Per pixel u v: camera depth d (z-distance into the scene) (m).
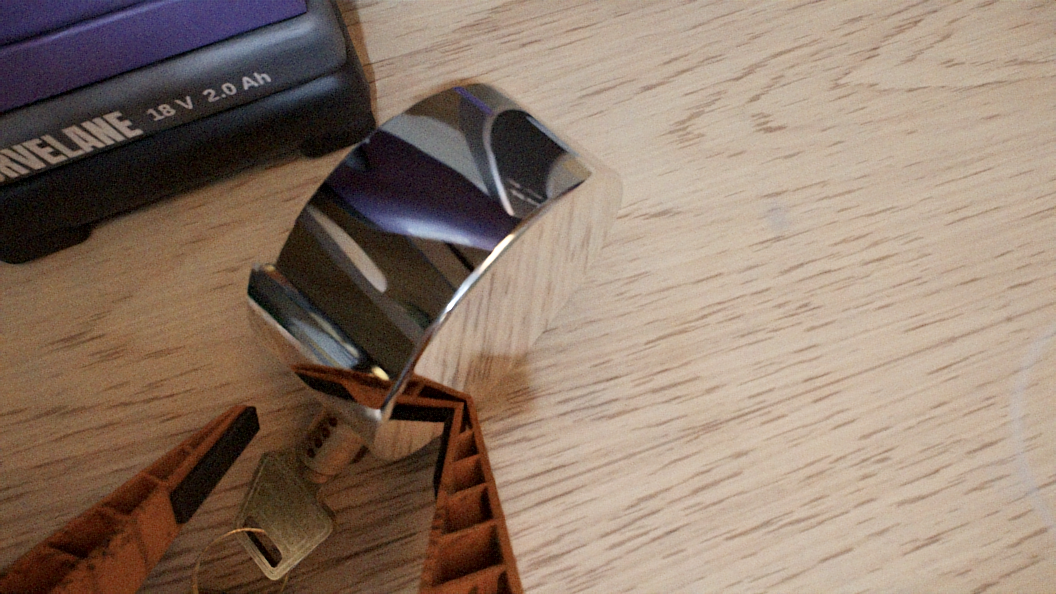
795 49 0.180
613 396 0.147
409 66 0.180
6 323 0.155
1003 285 0.155
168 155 0.145
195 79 0.129
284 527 0.130
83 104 0.125
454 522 0.095
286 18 0.127
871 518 0.137
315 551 0.137
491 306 0.094
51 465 0.143
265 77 0.135
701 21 0.184
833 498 0.139
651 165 0.168
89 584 0.081
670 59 0.180
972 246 0.159
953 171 0.166
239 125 0.146
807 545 0.136
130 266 0.160
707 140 0.170
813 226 0.161
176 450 0.111
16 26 0.106
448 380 0.103
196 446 0.116
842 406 0.146
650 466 0.142
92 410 0.148
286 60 0.134
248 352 0.152
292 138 0.156
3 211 0.141
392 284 0.082
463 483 0.105
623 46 0.181
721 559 0.135
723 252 0.159
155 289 0.158
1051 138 0.169
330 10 0.136
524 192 0.086
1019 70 0.177
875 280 0.156
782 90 0.175
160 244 0.162
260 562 0.132
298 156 0.170
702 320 0.153
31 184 0.139
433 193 0.084
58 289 0.158
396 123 0.089
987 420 0.144
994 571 0.134
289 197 0.166
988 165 0.167
